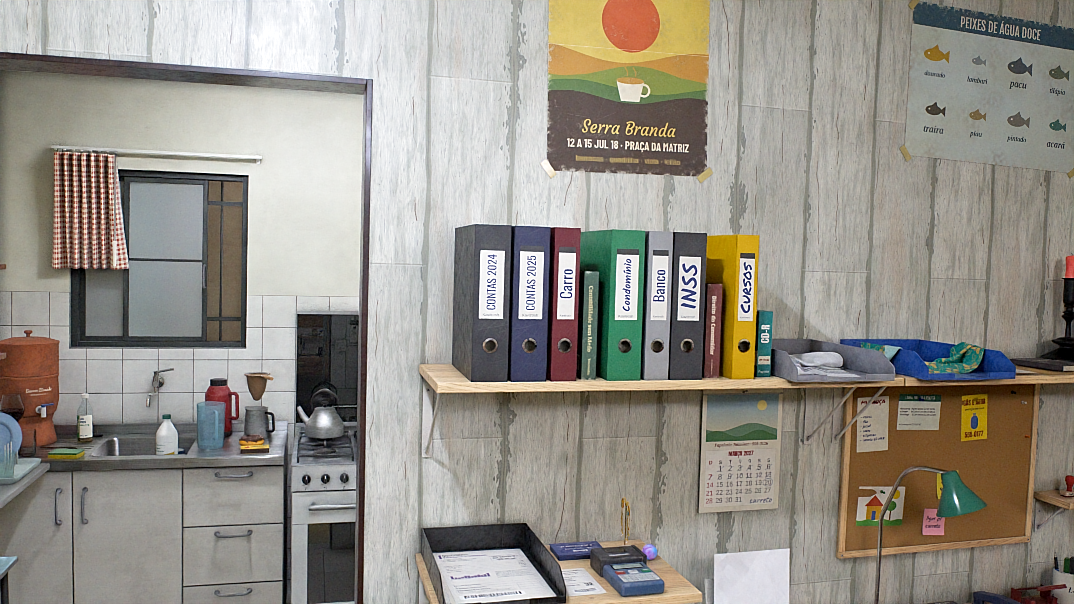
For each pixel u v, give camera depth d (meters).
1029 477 2.445
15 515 3.206
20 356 3.388
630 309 1.794
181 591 3.381
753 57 2.159
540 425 2.060
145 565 3.339
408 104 1.937
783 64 2.182
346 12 1.891
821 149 2.224
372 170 1.924
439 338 1.984
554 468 2.076
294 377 3.948
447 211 1.974
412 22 1.930
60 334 3.676
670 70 2.099
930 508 2.361
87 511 3.273
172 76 1.863
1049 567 2.504
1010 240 2.401
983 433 2.395
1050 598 2.350
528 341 1.770
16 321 3.627
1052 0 2.399
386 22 1.915
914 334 2.331
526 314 1.735
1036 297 2.437
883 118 2.269
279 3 1.852
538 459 2.064
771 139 2.184
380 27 1.912
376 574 1.974
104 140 3.682
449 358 1.993
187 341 3.870
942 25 2.302
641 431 2.131
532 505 2.066
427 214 1.962
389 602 1.986
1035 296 2.435
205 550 3.397
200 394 3.843
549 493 2.076
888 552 2.327
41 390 3.441
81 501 3.227
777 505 2.233
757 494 2.216
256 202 3.864
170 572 3.366
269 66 1.854
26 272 3.628
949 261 2.349
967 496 2.057
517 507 2.056
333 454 3.468
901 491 2.332
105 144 3.684
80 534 3.270
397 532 1.982
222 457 3.368
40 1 1.728
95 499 3.279
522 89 2.005
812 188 2.223
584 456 2.094
